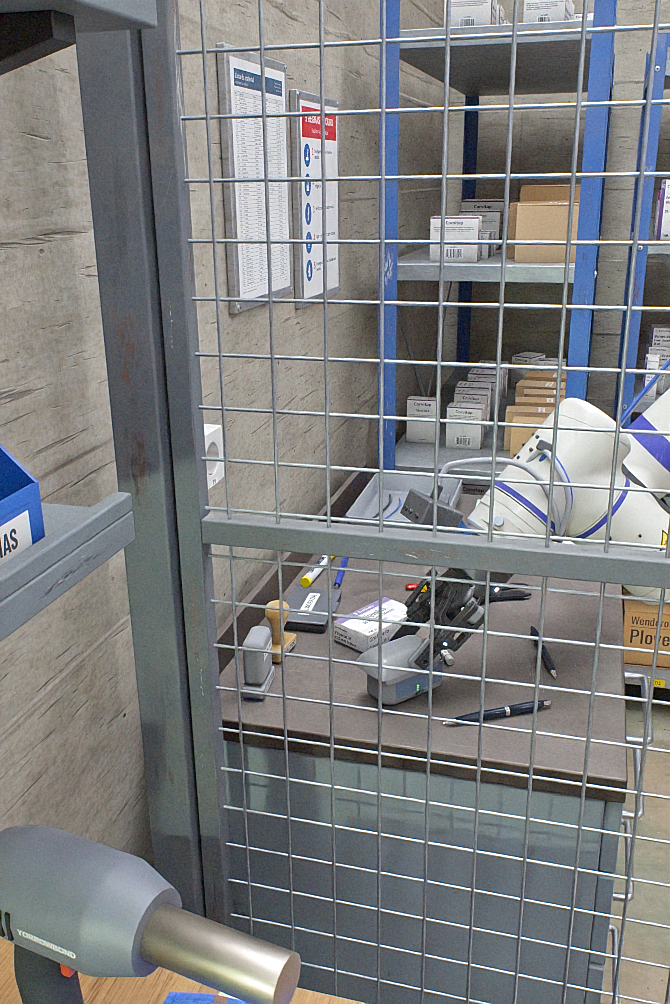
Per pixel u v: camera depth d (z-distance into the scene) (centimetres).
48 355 82.7
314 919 113.0
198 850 103.1
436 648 105.6
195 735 97.5
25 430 80.3
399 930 109.9
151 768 99.1
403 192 220.4
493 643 122.6
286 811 108.7
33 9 42.2
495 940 106.5
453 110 71.8
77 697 92.5
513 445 187.7
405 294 232.4
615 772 95.8
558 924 103.3
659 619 80.3
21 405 79.4
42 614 85.2
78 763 93.7
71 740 92.0
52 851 57.7
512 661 118.0
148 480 87.4
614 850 100.5
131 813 106.4
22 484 51.1
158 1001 72.2
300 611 90.5
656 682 263.5
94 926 54.0
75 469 88.6
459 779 100.6
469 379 223.6
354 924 111.5
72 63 82.6
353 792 105.1
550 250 173.5
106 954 54.0
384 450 188.3
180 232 79.8
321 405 167.9
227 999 68.4
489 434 210.5
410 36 162.0
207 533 88.9
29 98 77.0
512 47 68.9
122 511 56.7
